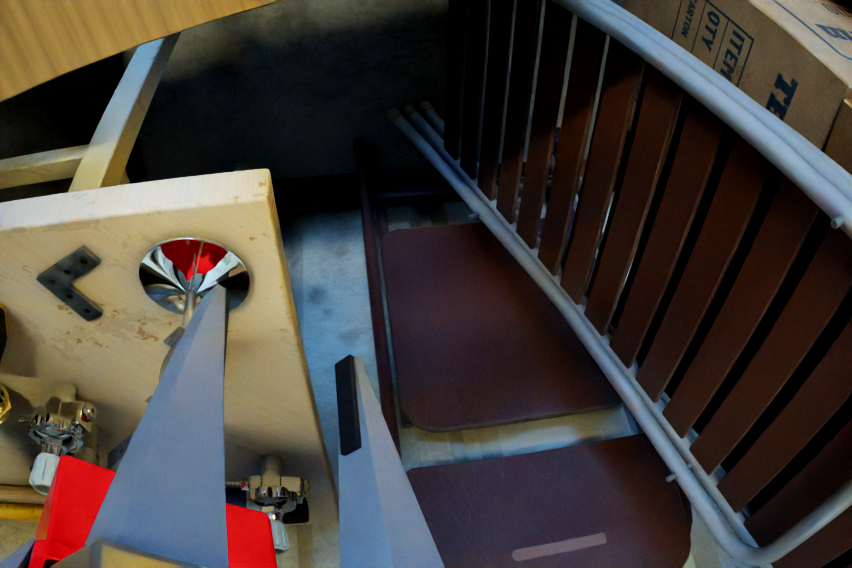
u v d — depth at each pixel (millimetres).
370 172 1358
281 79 1169
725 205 542
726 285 606
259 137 1258
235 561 316
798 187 449
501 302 1064
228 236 422
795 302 486
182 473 114
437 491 851
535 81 1238
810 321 473
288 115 1230
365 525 154
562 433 974
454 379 976
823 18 722
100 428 586
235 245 428
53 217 391
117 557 87
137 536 96
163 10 355
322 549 837
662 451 704
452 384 970
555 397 957
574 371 984
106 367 512
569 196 800
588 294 880
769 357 534
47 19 340
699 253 597
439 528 818
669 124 581
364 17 1097
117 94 575
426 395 958
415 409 944
